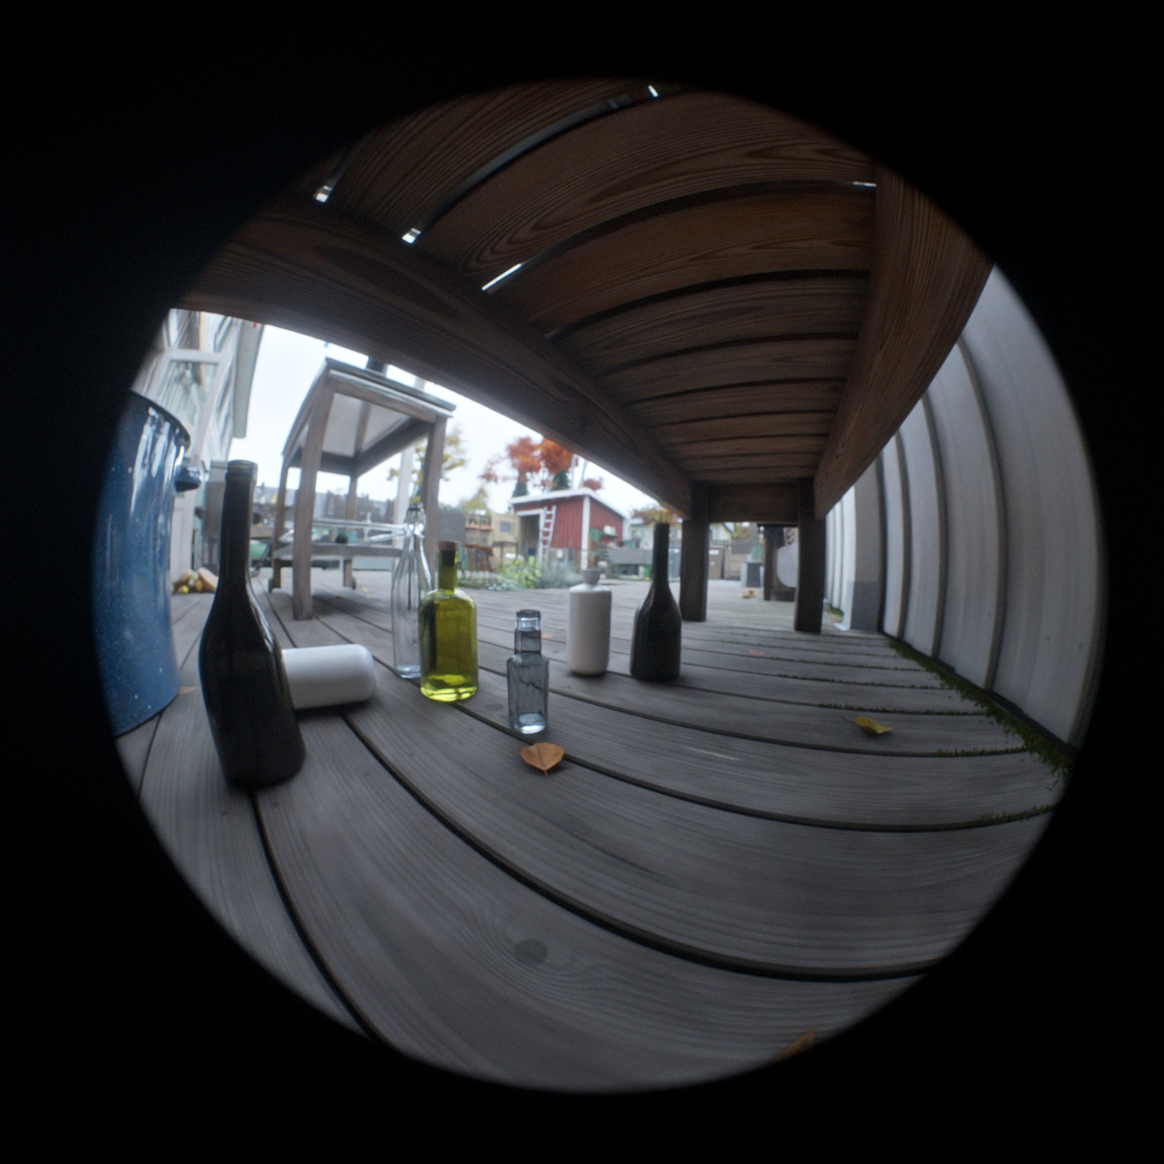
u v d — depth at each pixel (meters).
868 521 0.859
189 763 0.098
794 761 0.241
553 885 0.127
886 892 0.080
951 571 0.426
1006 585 0.244
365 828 0.138
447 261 0.211
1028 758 0.100
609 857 0.151
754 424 0.589
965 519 0.346
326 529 5.211
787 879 0.117
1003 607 0.247
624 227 0.187
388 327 0.189
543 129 0.080
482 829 0.165
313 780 0.163
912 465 0.584
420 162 0.080
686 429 0.658
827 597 1.770
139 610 0.105
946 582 0.447
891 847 0.111
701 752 0.274
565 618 1.077
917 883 0.073
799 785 0.205
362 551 0.866
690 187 0.130
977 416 0.250
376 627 0.731
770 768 0.236
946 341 0.106
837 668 0.510
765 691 0.424
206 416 1.168
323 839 0.115
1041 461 0.125
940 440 0.417
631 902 0.117
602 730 0.320
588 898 0.120
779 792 0.201
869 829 0.138
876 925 0.062
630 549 5.378
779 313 0.271
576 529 9.246
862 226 0.106
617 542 10.927
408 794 0.185
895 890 0.078
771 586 2.128
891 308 0.150
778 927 0.086
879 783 0.180
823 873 0.113
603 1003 0.058
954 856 0.074
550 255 0.230
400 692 0.364
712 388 0.486
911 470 0.595
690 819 0.183
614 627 0.942
